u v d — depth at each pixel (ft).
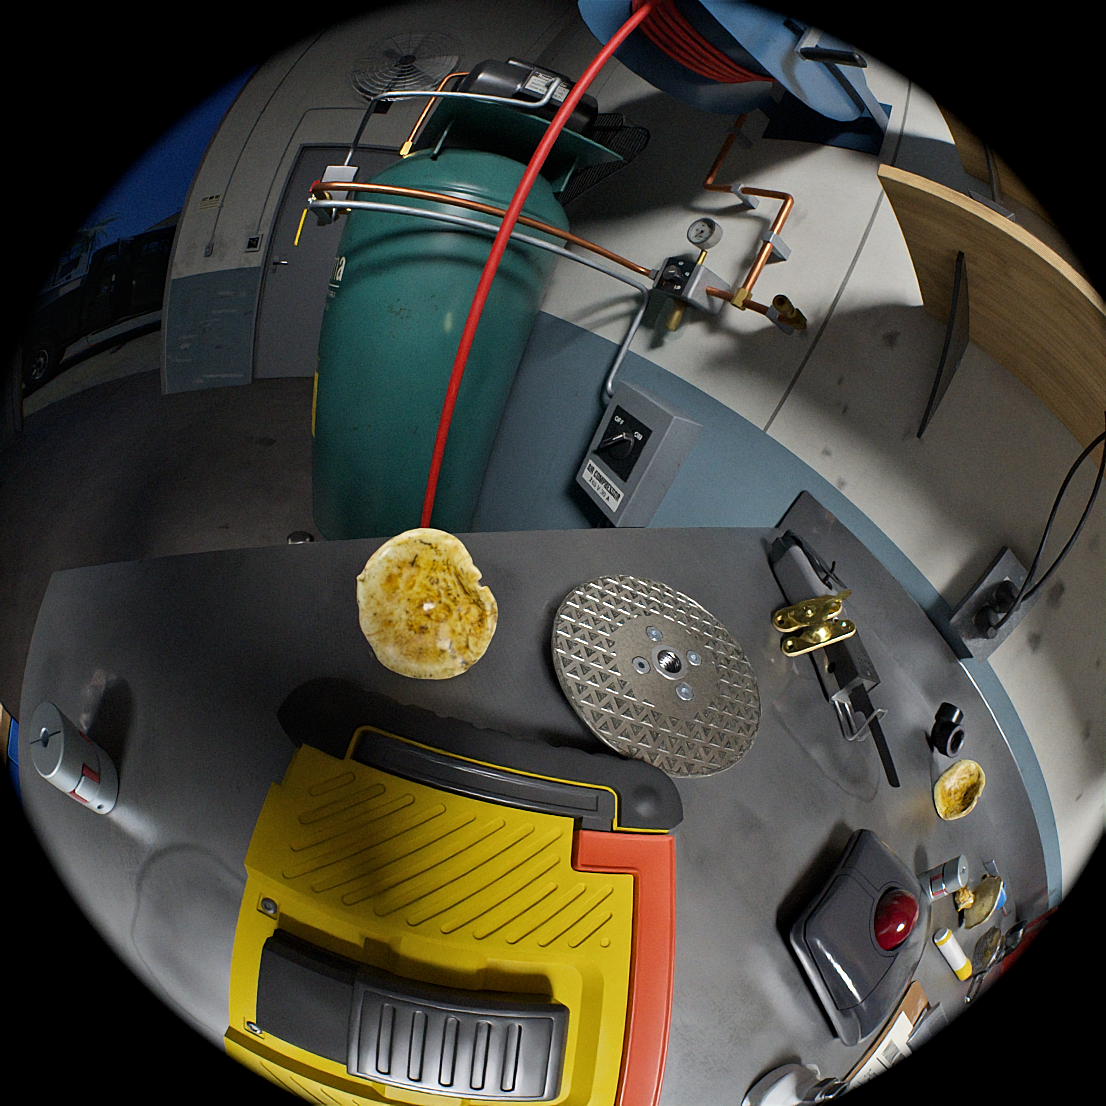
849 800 0.546
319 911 0.177
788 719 0.680
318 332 7.037
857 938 0.223
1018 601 0.508
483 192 1.277
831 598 0.871
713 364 1.795
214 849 0.191
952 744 0.718
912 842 0.467
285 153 2.451
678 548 1.044
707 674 0.604
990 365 0.606
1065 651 0.415
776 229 1.097
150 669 0.279
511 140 1.198
